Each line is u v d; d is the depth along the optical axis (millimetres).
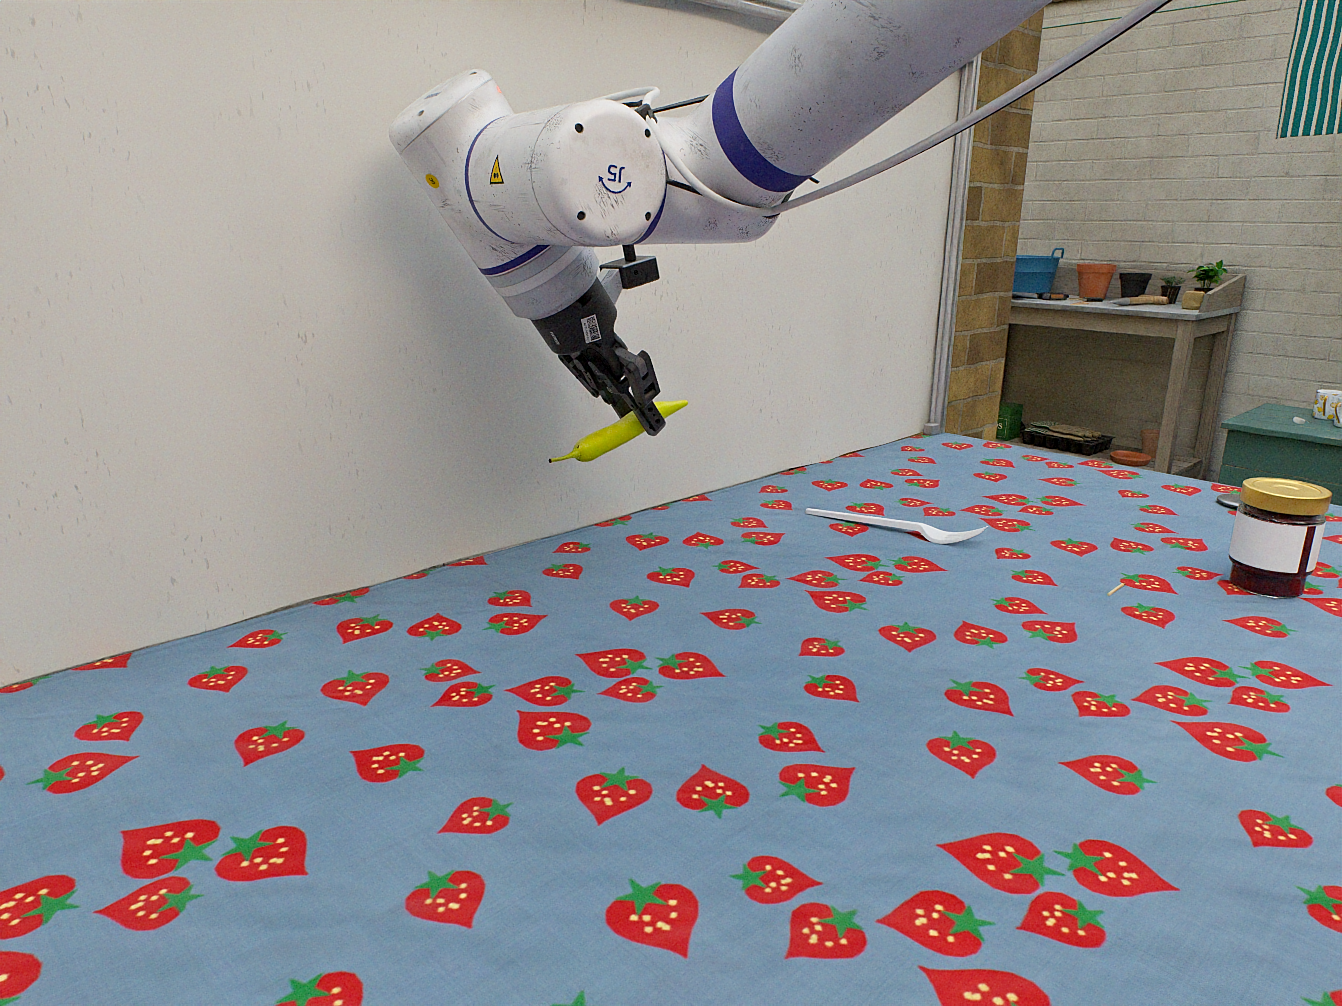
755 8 1079
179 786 596
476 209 739
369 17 805
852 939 476
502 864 528
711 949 468
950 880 519
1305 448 2786
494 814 572
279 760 626
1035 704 707
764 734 663
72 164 676
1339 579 961
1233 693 727
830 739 657
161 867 523
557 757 632
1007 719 686
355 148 821
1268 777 618
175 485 773
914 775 616
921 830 561
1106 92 3531
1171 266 3490
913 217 1441
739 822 566
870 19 576
